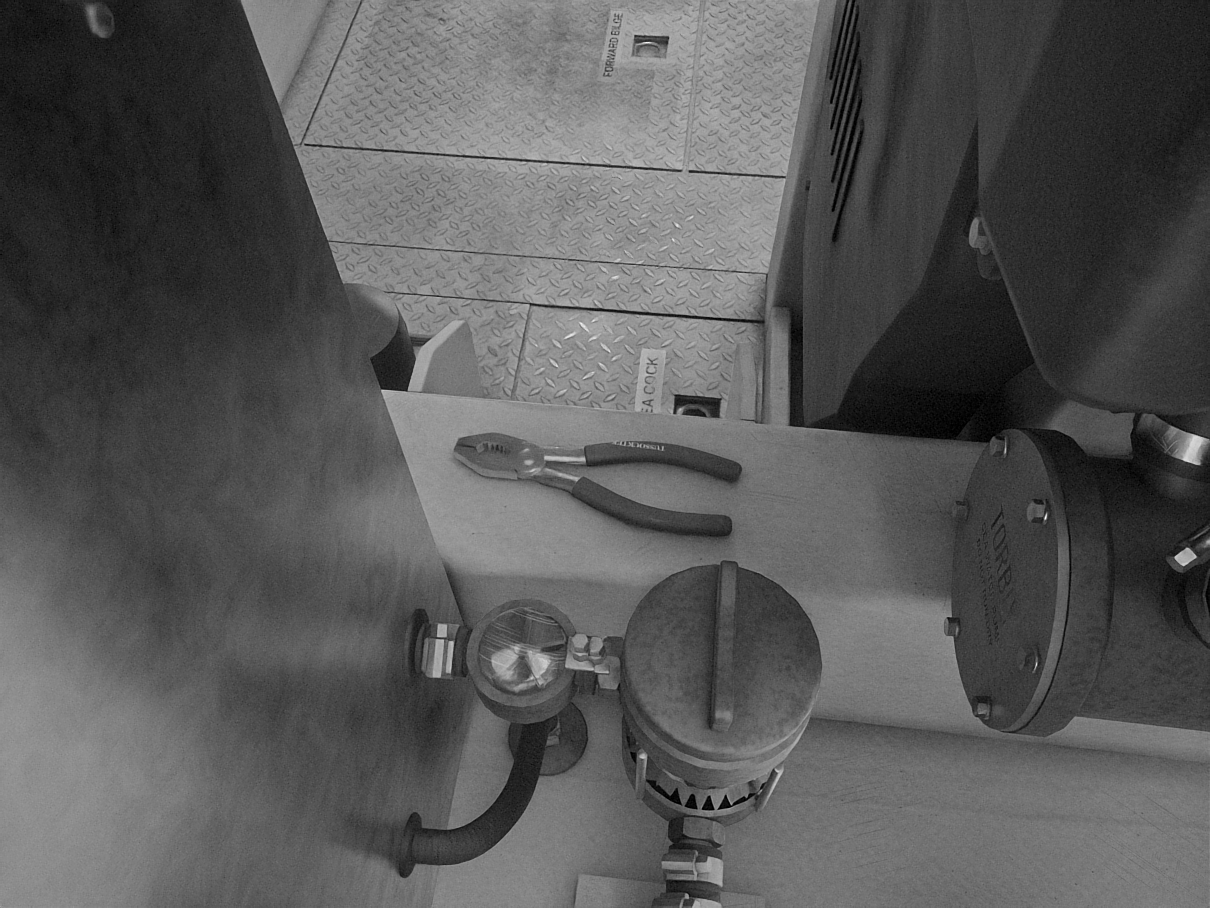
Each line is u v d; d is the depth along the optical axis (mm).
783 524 541
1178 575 352
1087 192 182
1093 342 190
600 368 1227
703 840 494
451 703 559
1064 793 641
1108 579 351
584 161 1444
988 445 443
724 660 399
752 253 1334
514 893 603
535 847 620
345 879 389
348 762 378
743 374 618
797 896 602
